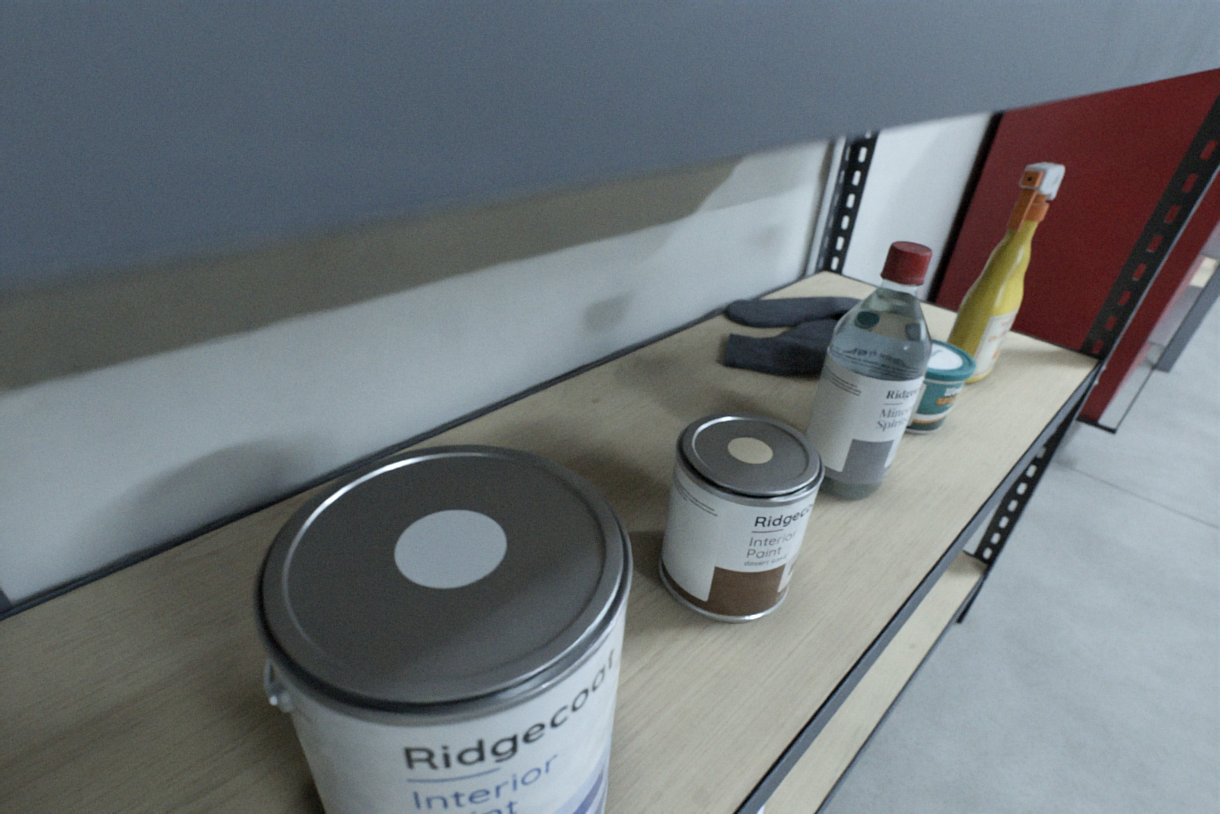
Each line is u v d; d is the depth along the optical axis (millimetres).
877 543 580
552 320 776
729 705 437
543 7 67
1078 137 1426
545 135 74
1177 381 2112
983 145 1592
